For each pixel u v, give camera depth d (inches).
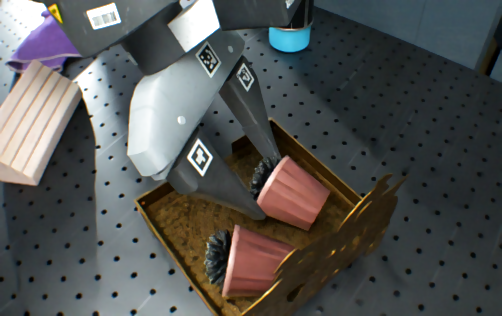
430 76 21.10
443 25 24.44
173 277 13.04
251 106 12.88
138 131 8.95
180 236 12.82
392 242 14.20
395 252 13.91
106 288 12.54
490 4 21.18
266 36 23.29
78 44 8.61
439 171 16.56
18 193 15.01
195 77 10.41
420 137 17.94
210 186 10.30
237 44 12.61
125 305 12.18
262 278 10.38
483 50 23.41
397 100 19.66
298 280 9.17
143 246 13.80
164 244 11.87
